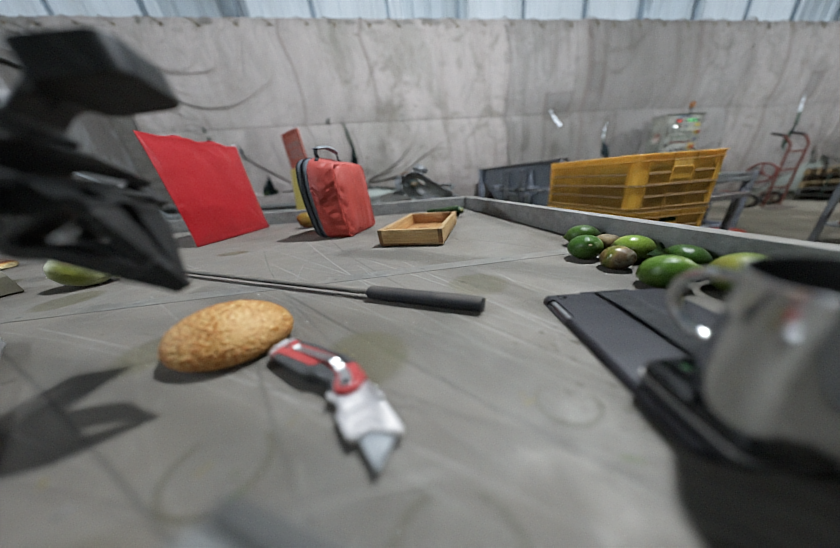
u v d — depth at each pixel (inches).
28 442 7.19
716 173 45.39
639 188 44.09
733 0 133.60
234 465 6.16
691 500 4.91
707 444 5.54
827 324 3.62
